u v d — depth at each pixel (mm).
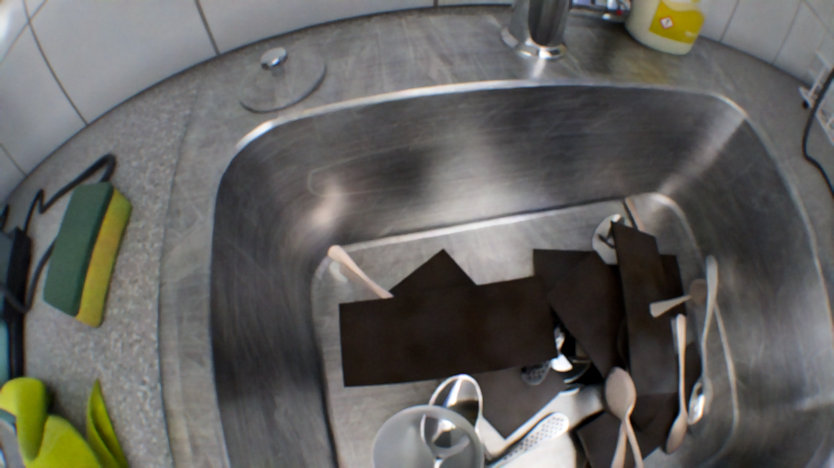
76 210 158
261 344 218
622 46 259
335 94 223
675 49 255
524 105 248
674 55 265
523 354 281
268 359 222
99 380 143
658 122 280
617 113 265
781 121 250
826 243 181
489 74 231
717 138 286
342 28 264
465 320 298
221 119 219
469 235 373
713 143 294
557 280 343
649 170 350
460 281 340
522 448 279
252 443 164
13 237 143
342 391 310
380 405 305
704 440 269
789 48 269
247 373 189
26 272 170
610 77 237
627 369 278
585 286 311
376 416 301
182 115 229
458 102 237
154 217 190
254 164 228
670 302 297
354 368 291
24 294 160
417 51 242
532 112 255
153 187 200
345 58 240
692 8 200
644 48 263
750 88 268
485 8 278
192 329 159
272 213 268
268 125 216
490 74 231
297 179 267
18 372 115
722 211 312
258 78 225
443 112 243
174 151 213
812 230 184
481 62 236
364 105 223
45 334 149
